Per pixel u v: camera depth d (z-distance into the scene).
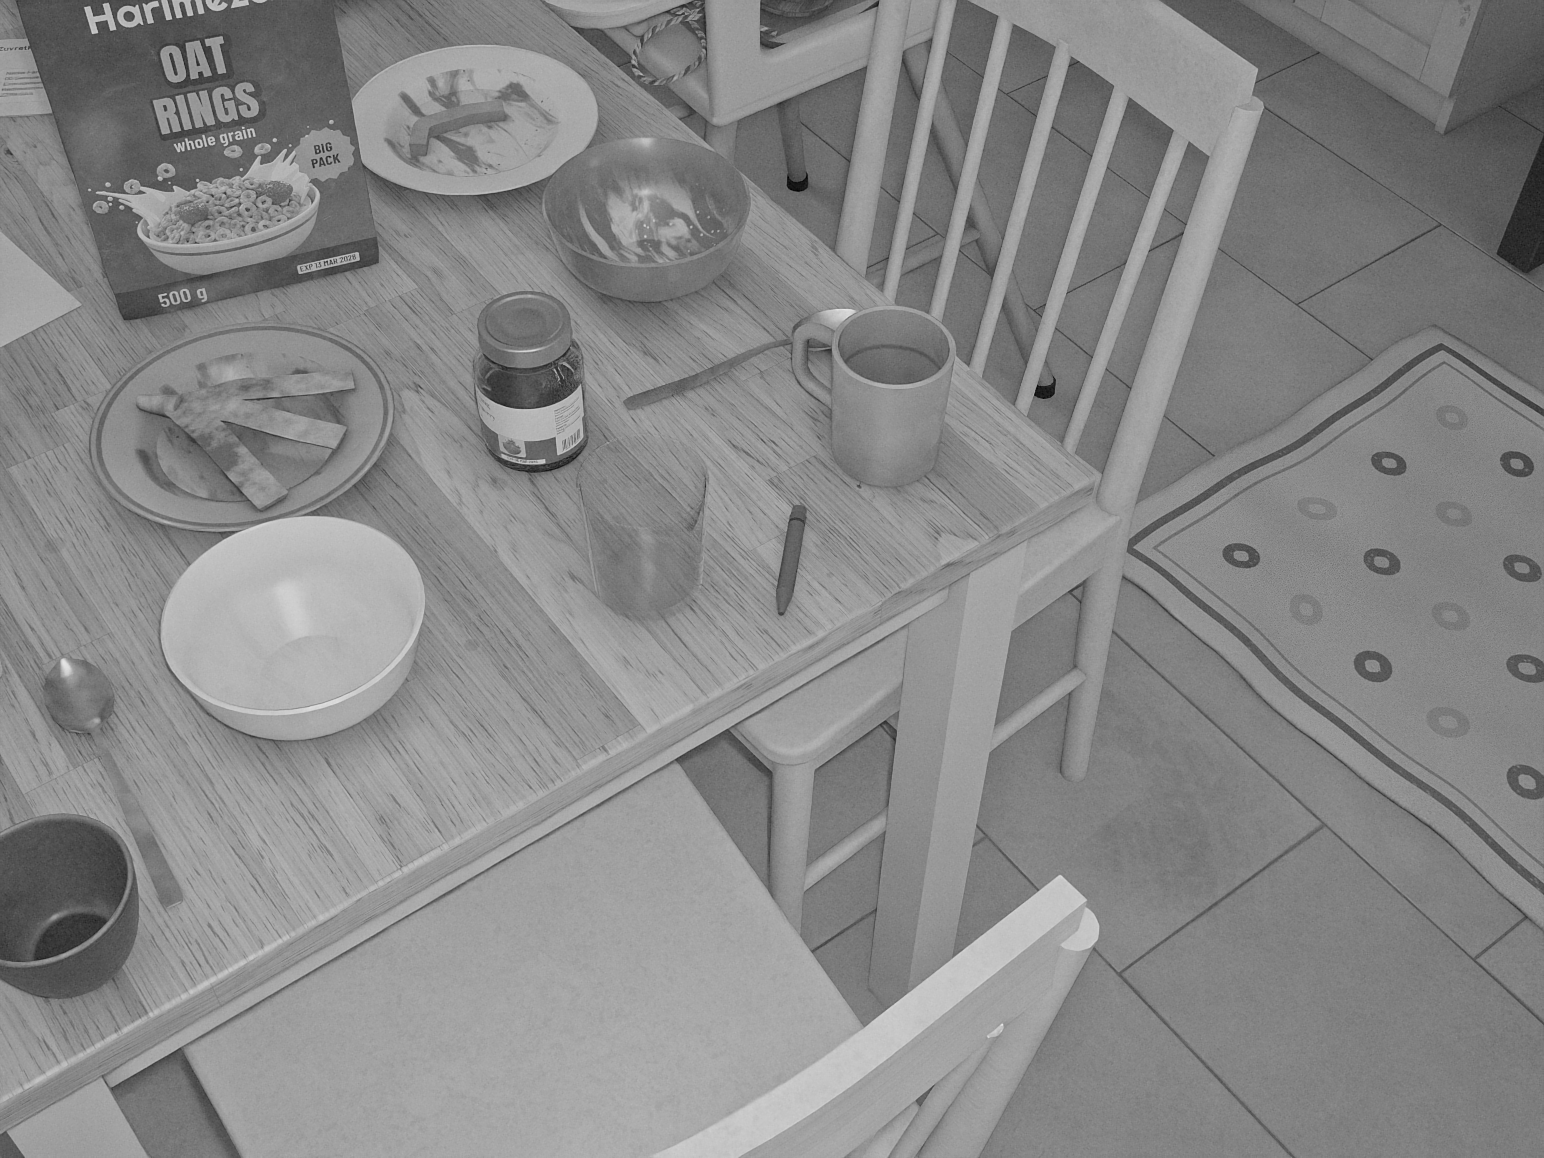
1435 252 2.589
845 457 1.220
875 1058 0.820
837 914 1.872
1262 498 2.258
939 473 1.237
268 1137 1.230
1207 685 2.075
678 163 1.368
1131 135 2.755
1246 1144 1.721
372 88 1.479
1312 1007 1.815
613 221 1.376
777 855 1.577
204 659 1.084
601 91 1.516
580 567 1.176
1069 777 1.979
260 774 1.066
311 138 1.267
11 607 1.144
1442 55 2.682
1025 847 1.929
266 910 1.008
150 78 1.189
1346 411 2.358
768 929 1.342
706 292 1.354
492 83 1.505
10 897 0.973
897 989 1.751
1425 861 1.929
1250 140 1.365
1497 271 2.565
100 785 1.059
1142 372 1.522
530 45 1.557
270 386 1.242
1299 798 1.978
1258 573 2.175
